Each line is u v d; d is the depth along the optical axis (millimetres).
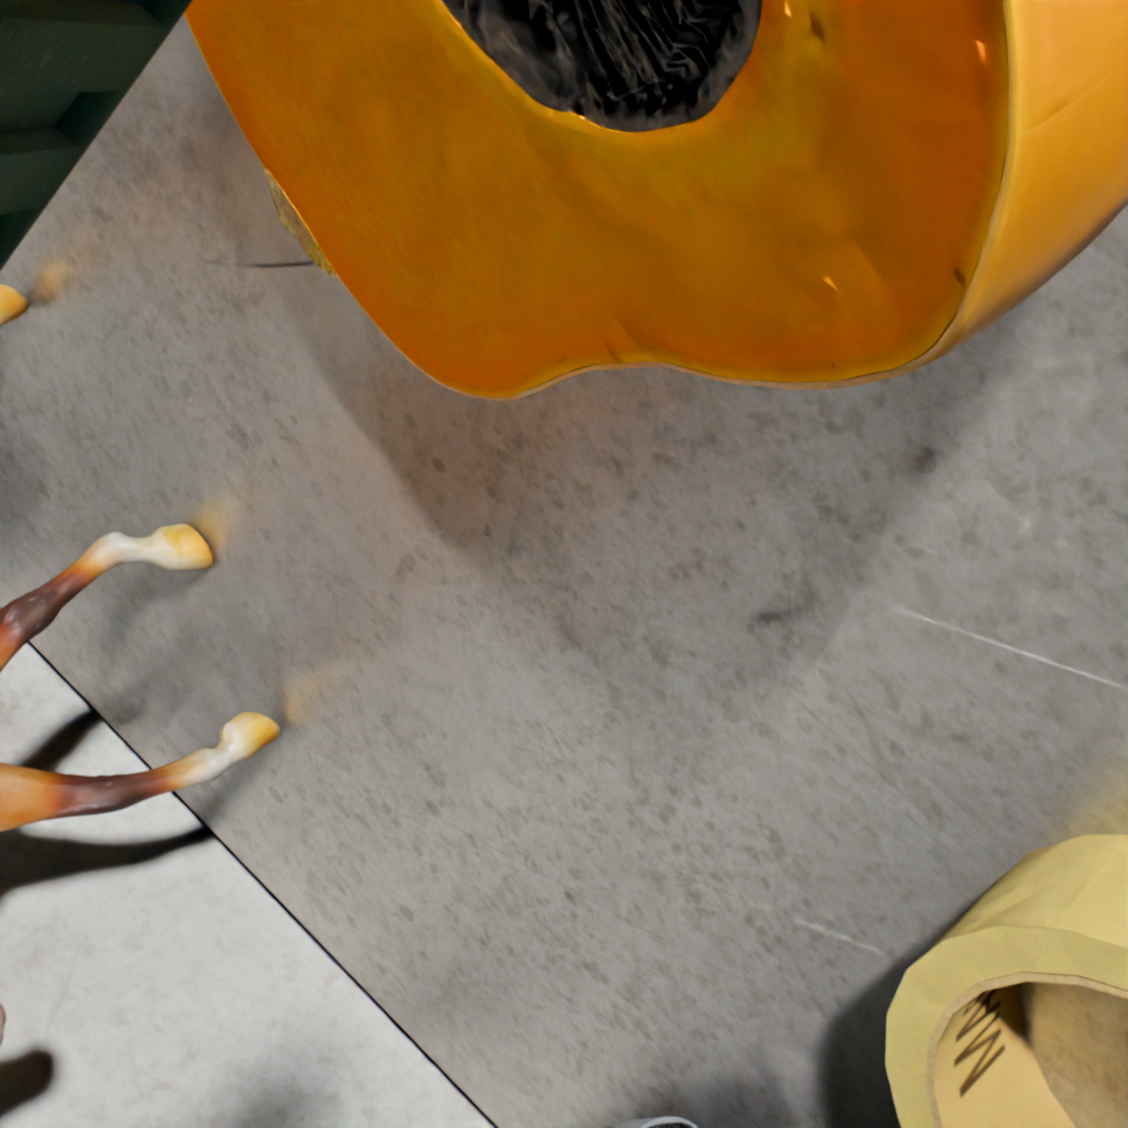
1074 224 167
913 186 163
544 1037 457
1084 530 276
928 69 151
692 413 321
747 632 338
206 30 312
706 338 216
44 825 538
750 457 316
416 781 442
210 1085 501
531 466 358
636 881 399
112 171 409
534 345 266
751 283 199
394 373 373
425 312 300
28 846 532
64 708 562
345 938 506
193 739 513
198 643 484
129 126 396
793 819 353
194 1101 498
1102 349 260
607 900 410
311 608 438
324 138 292
